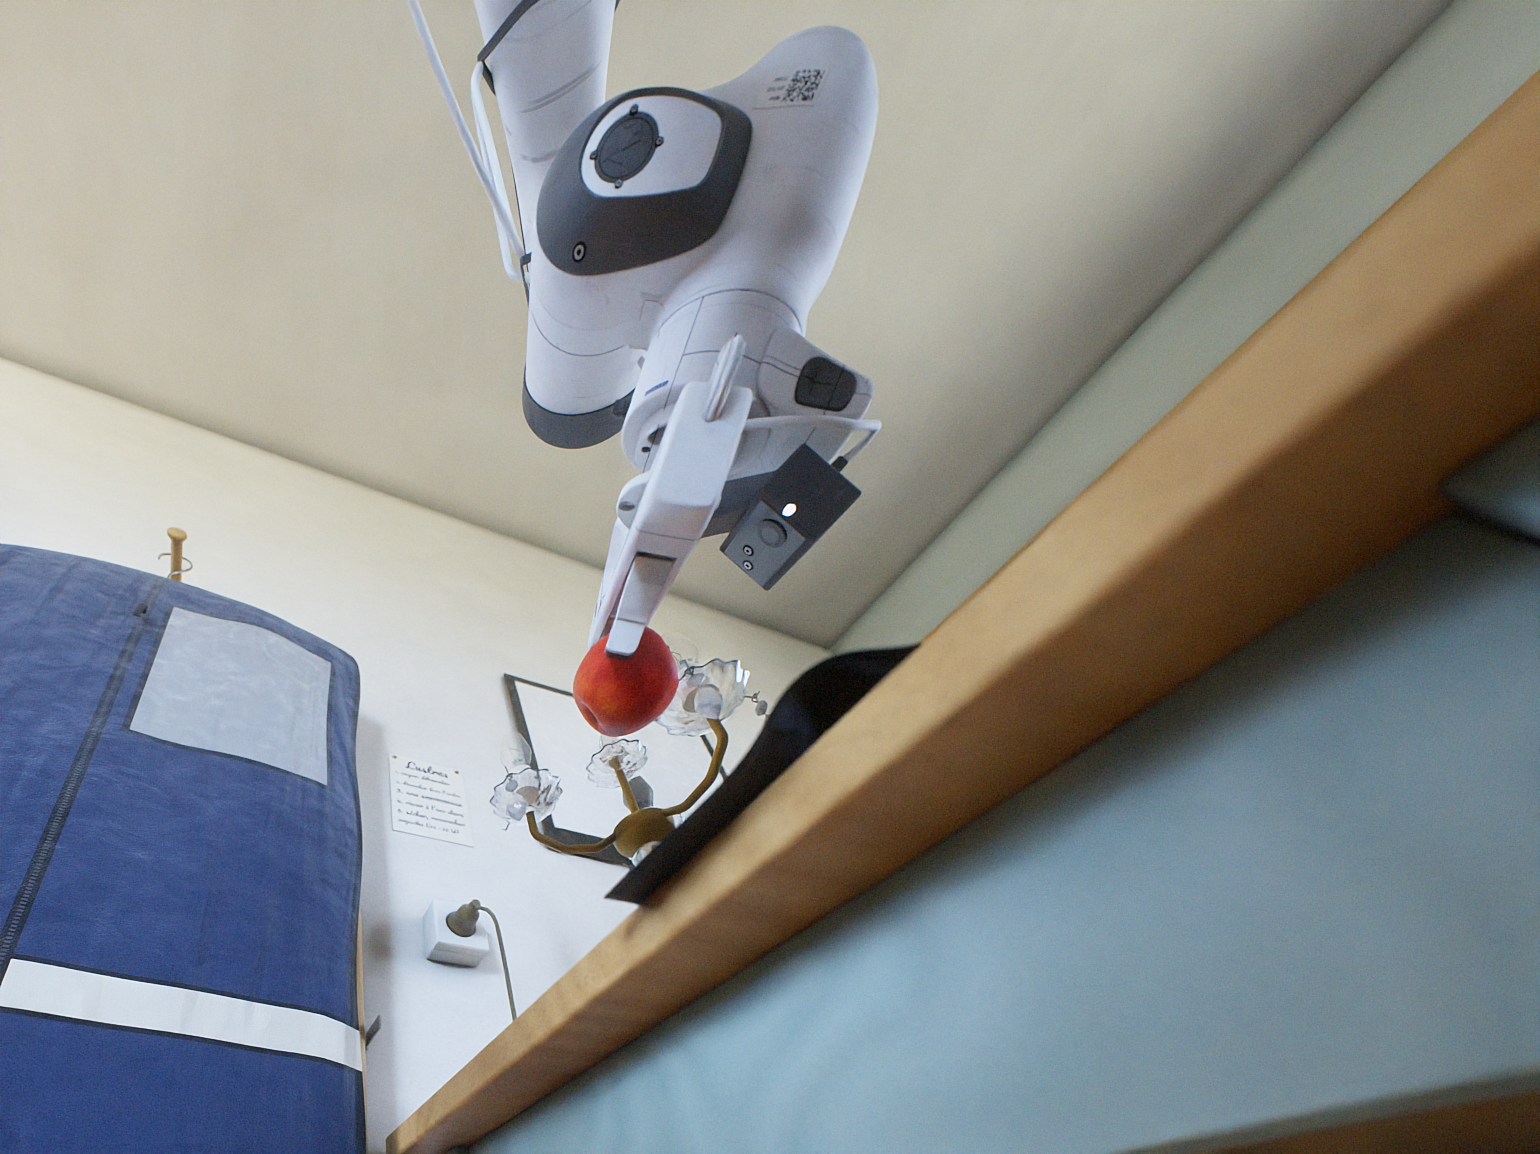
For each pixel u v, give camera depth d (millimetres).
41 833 507
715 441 294
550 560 1666
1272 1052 134
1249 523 126
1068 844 172
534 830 575
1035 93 1084
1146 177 1162
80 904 483
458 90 1081
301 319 1321
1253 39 1039
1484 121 957
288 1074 474
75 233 1219
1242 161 1146
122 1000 454
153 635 722
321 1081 482
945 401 1437
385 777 914
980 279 1273
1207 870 147
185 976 483
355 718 806
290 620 1090
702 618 1762
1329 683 134
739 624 1830
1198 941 146
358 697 837
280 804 628
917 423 1471
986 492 1576
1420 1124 241
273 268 1259
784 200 315
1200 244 1233
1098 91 1082
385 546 1397
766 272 322
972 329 1335
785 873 218
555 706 1178
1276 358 117
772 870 217
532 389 452
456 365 1383
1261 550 130
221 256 1245
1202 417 126
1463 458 116
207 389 1417
